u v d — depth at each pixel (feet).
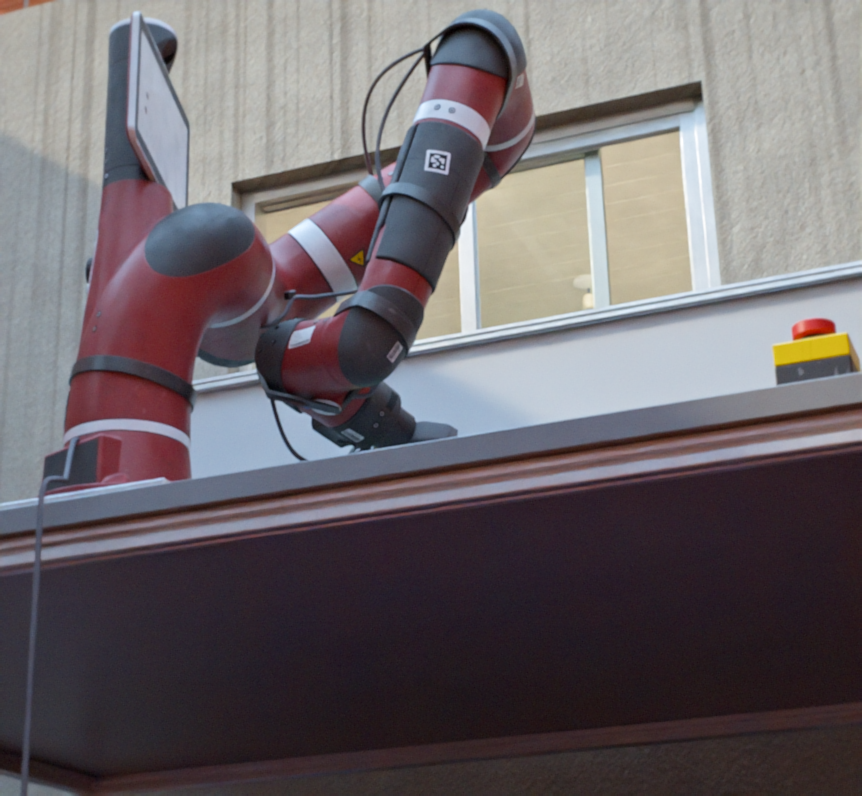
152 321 6.194
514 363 10.228
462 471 5.355
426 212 6.393
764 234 10.545
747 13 11.096
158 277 6.231
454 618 7.031
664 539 6.102
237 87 12.384
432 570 6.387
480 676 8.008
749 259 10.526
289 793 10.444
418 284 6.343
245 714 8.656
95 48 12.993
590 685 8.241
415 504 5.376
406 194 6.404
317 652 7.503
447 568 6.367
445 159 6.475
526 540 6.072
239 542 6.010
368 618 6.997
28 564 5.843
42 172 12.774
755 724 8.895
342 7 12.284
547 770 9.923
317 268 7.052
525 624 7.149
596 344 10.076
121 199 6.509
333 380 6.365
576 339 10.133
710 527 5.986
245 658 7.571
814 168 10.571
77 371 6.222
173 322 6.230
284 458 10.583
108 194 6.550
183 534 5.645
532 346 10.222
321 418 6.688
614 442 5.183
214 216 6.391
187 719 8.732
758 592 6.781
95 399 6.130
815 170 10.565
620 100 11.260
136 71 6.367
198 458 10.807
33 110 13.009
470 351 10.361
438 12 11.970
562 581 6.566
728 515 5.866
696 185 11.024
